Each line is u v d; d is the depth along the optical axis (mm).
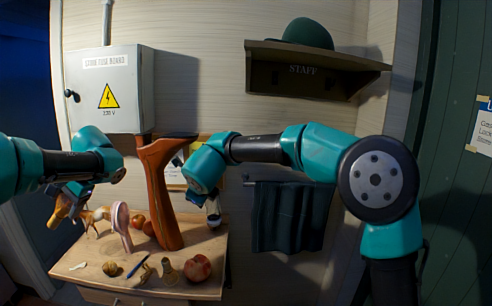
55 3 445
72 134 646
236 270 1037
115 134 697
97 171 317
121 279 512
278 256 1052
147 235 702
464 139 491
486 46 389
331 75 777
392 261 223
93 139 348
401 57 620
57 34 490
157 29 612
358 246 867
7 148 126
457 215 504
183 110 732
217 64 704
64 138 627
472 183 461
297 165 324
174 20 615
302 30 535
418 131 658
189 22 631
